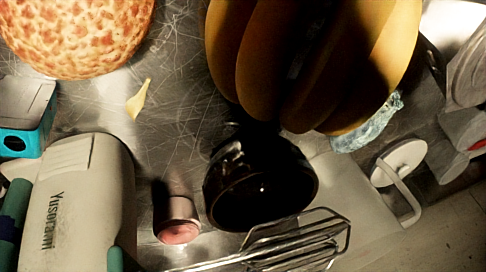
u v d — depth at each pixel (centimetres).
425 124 39.9
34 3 10.7
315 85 16.9
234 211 32.1
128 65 21.0
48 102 17.8
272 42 15.5
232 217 31.3
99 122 23.7
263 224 19.0
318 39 16.4
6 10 10.6
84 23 12.3
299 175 31.4
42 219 17.1
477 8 17.3
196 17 19.9
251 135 27.3
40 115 16.5
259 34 15.6
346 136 31.8
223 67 19.9
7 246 18.7
